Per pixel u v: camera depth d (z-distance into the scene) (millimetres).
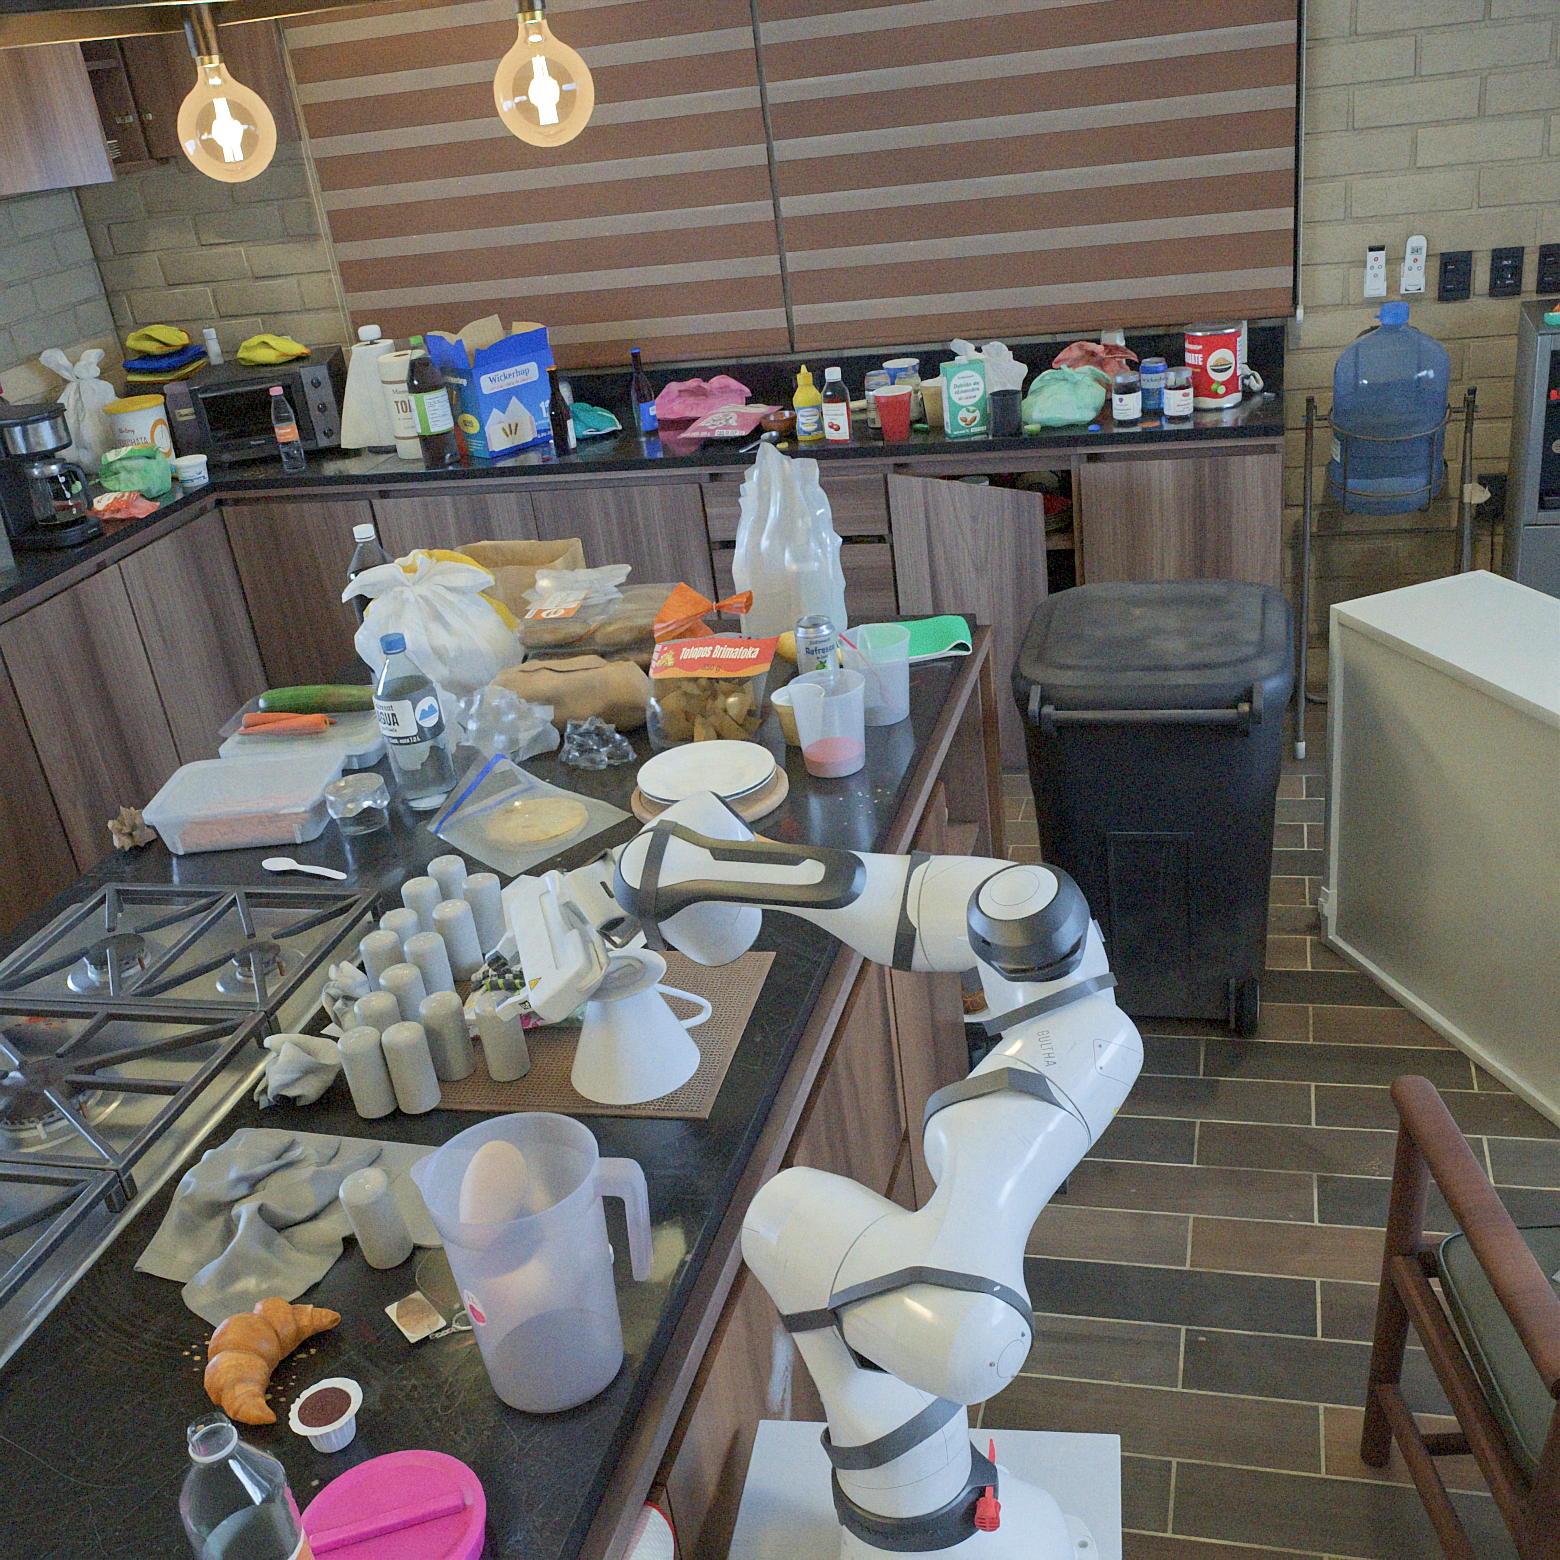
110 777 4281
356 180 4754
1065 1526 1381
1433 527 4282
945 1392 1172
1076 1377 2568
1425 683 3039
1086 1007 1348
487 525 4521
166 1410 1445
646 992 1772
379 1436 1388
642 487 4355
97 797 4235
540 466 4394
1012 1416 2515
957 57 4209
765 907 1567
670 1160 1673
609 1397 1396
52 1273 1625
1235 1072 3206
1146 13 4057
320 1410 1366
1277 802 4172
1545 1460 1675
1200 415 4021
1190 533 4048
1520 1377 1883
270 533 4707
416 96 4599
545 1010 1687
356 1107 1799
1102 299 4392
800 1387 1824
